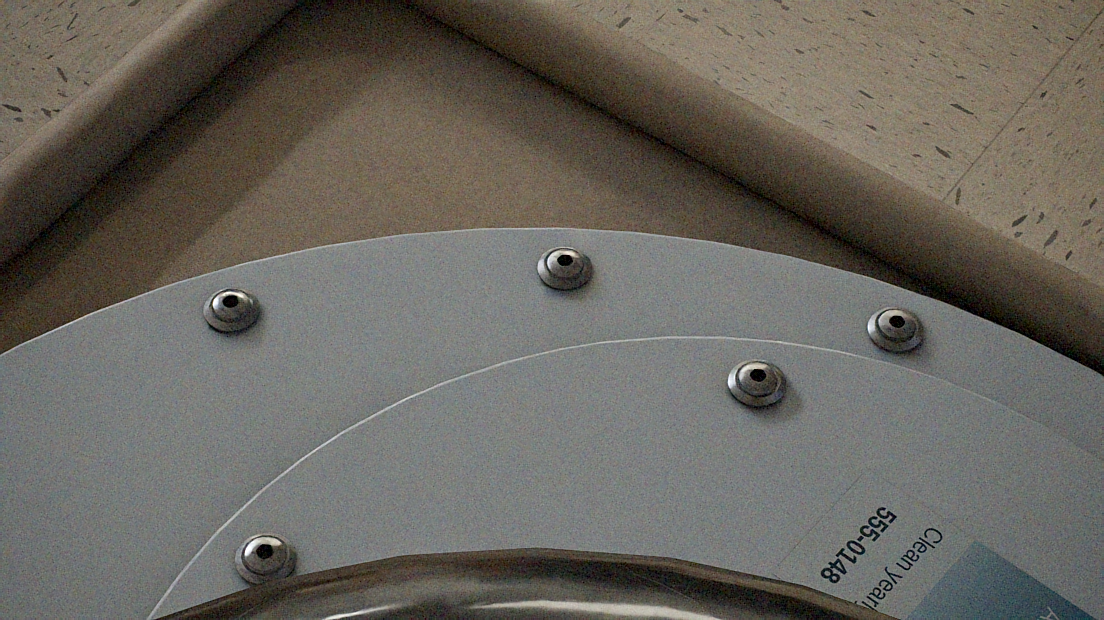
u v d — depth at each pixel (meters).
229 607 0.225
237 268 0.771
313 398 0.741
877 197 0.784
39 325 0.773
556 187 0.810
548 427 0.720
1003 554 0.696
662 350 0.738
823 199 0.790
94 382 0.744
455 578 0.225
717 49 2.193
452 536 0.697
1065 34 2.211
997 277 0.768
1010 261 0.768
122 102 0.805
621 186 0.811
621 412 0.724
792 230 0.801
